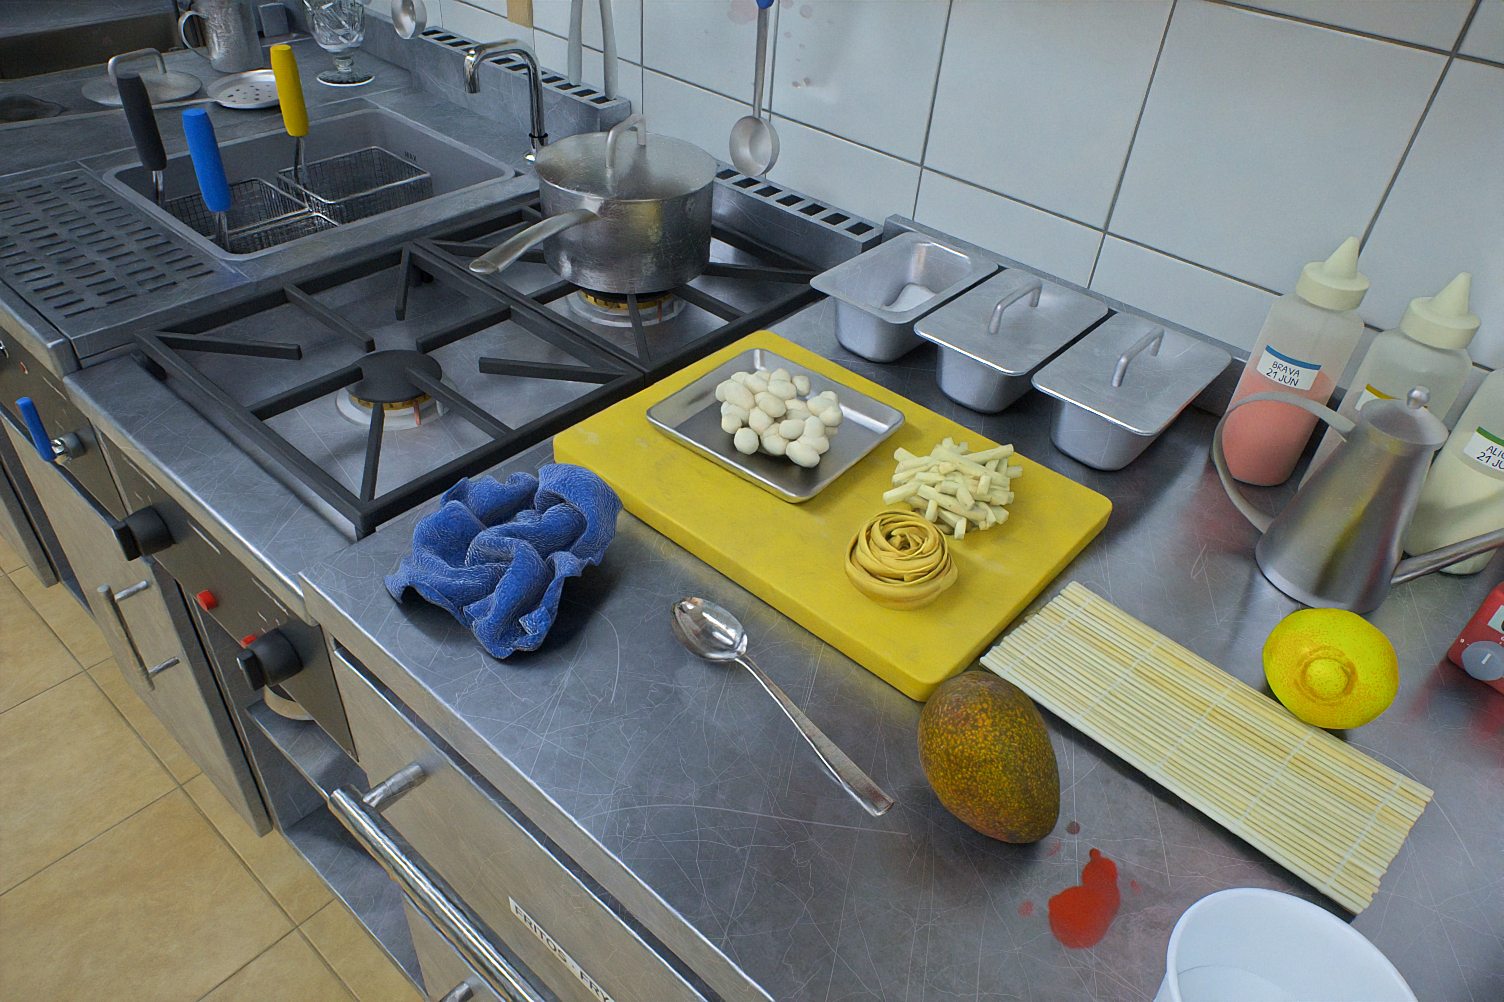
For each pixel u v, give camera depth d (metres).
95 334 0.916
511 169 1.261
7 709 1.677
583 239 1.001
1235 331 0.905
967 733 0.535
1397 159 0.768
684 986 0.582
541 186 1.015
